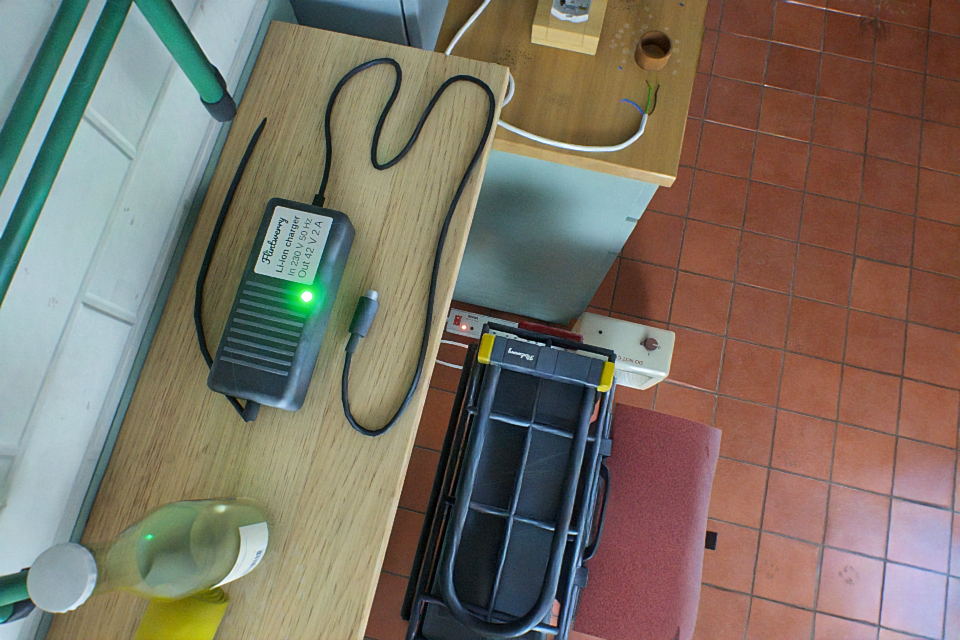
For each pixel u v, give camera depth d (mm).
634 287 1688
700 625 1490
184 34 377
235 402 505
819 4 1889
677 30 857
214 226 562
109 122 431
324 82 595
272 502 505
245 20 572
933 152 1770
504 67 596
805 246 1709
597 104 832
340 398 524
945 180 1749
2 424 398
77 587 281
